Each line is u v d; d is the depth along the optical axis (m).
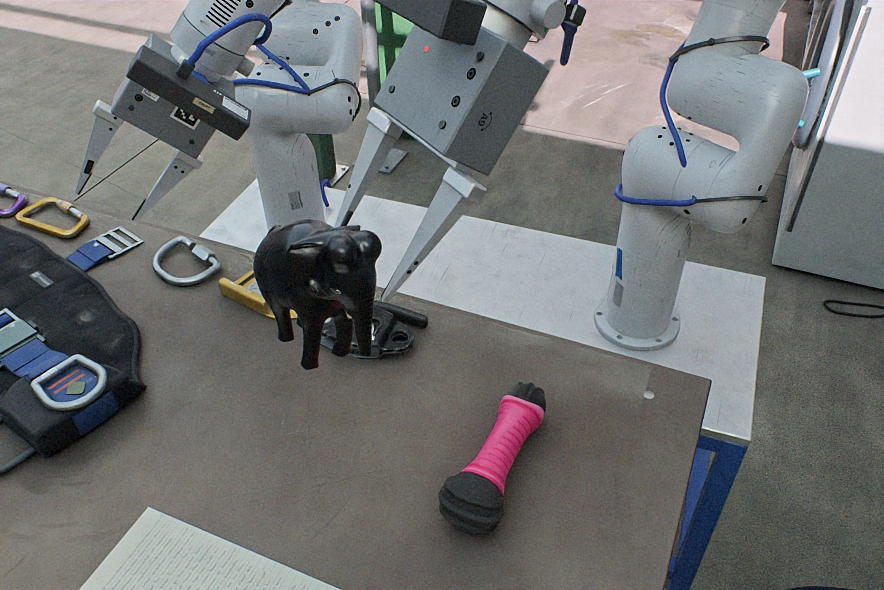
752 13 0.863
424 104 0.550
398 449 0.776
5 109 2.832
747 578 1.434
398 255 1.267
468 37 0.473
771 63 0.860
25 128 2.725
